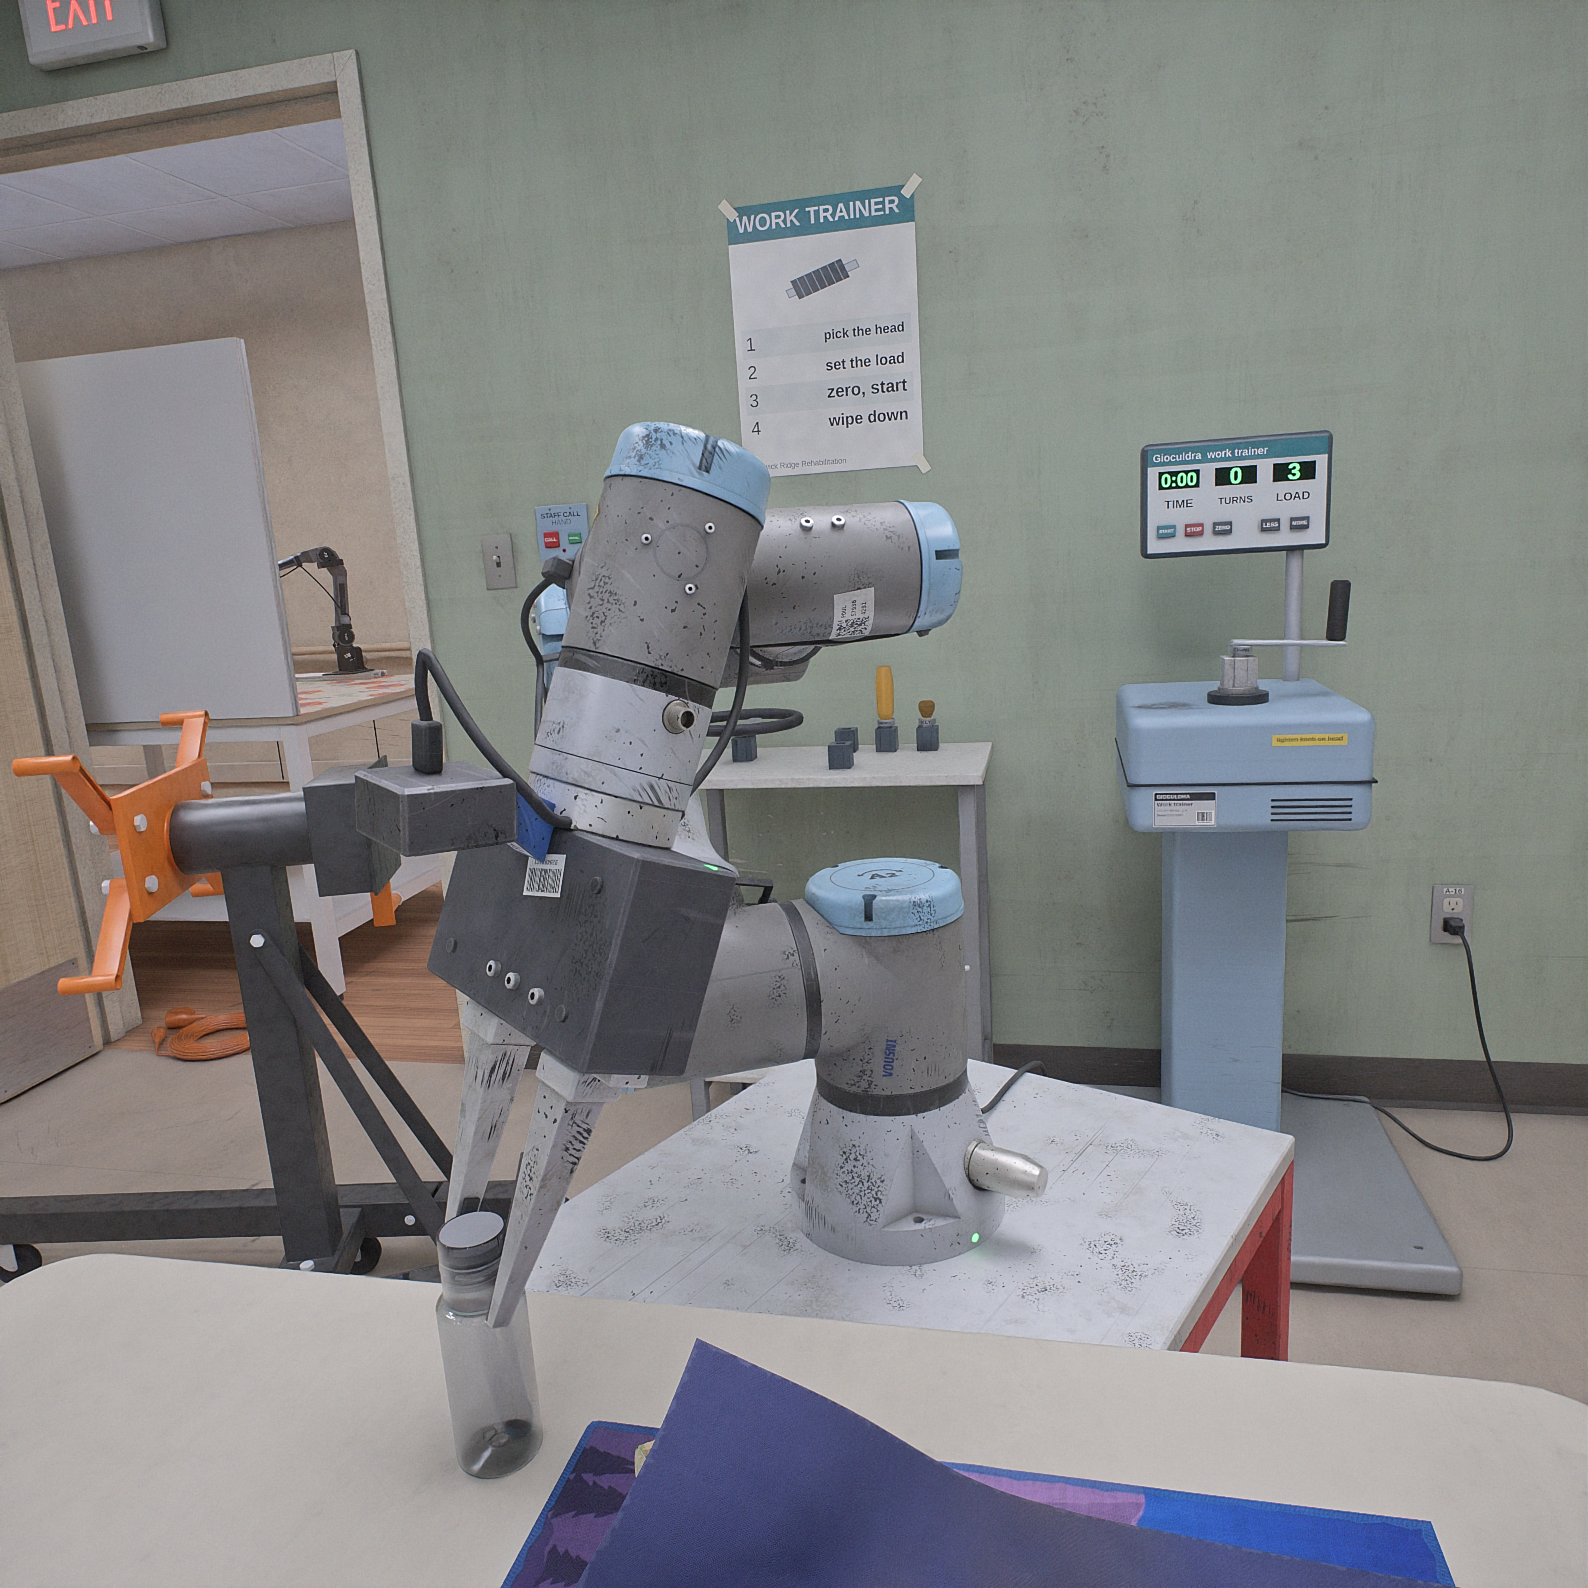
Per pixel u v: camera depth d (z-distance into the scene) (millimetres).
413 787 377
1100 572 2196
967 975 2072
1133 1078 2394
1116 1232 653
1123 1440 451
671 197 2220
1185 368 2087
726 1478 379
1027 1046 2431
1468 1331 1645
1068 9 2005
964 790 2000
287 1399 503
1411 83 1919
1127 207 2051
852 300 2186
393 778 390
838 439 2247
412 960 3534
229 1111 2589
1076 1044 2410
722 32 2136
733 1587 373
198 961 3655
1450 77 1905
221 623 3011
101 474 2991
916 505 548
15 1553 431
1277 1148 730
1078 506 2179
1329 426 2056
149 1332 555
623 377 2316
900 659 2316
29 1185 2317
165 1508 447
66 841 2922
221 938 3881
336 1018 1748
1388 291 1991
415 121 2297
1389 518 2067
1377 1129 2088
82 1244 2092
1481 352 1980
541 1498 441
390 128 2311
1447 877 2177
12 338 5533
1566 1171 2025
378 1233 1896
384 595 5393
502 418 2391
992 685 2287
